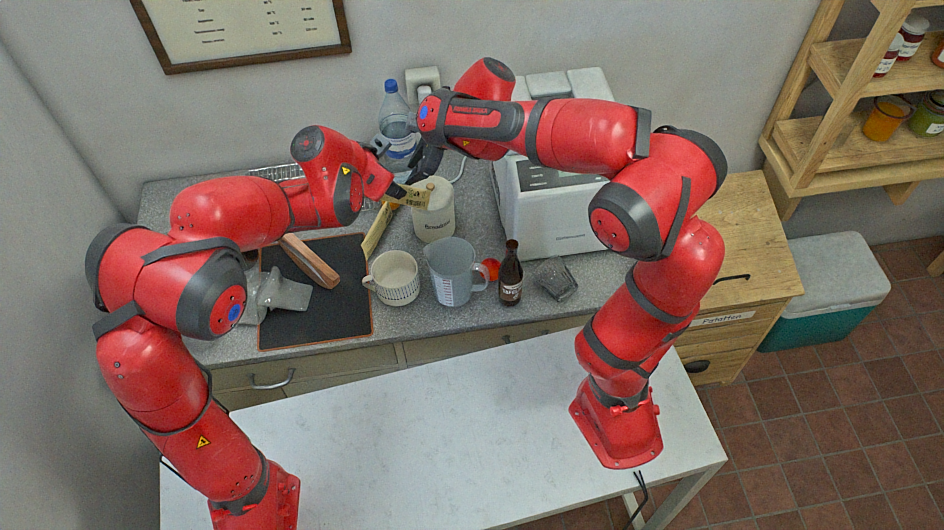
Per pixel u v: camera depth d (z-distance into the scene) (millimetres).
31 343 1387
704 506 2190
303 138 1150
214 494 999
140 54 1506
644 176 868
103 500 1585
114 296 836
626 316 1064
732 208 1962
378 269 1597
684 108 1933
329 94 1689
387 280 1623
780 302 1947
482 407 1447
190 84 1595
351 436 1414
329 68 1624
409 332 1549
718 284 1875
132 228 865
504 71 1186
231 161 1821
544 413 1437
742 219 1950
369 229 1721
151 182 1825
